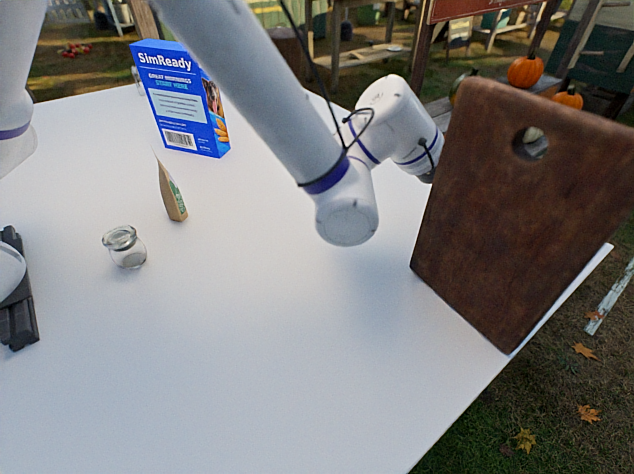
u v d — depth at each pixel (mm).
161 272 724
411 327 632
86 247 777
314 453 481
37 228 823
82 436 494
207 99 944
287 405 528
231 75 375
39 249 771
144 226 832
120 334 616
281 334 619
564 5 6886
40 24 506
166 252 768
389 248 785
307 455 479
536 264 469
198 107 964
